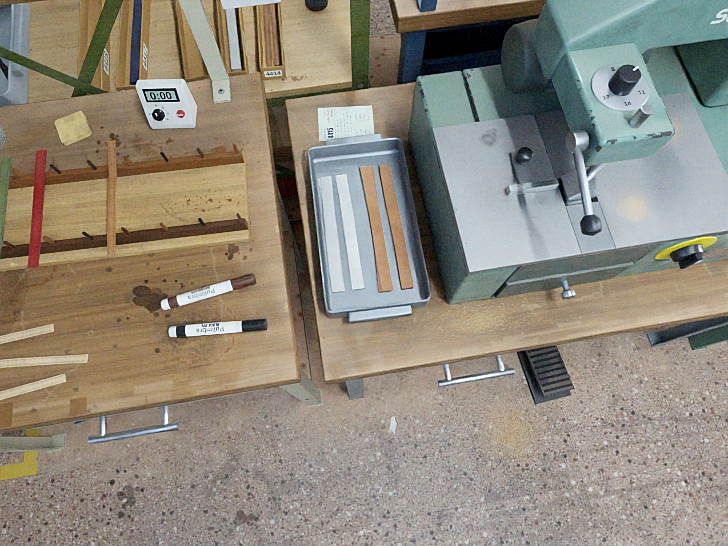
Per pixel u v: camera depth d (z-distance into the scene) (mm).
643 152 558
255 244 742
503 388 1512
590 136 542
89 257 722
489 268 635
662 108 539
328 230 829
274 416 1483
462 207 664
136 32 1044
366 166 869
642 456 1447
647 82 550
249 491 1413
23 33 998
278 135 1318
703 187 675
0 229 709
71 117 808
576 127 568
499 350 769
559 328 781
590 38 551
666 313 790
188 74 1010
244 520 1386
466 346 771
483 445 1456
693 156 692
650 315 789
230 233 735
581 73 554
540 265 660
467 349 770
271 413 1485
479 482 1422
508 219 658
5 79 1012
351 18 863
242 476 1426
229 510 1396
